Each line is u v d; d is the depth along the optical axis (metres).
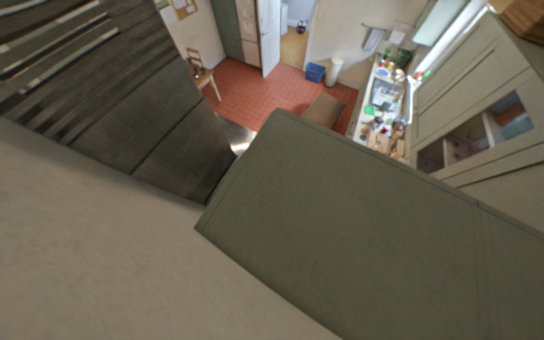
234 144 0.704
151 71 0.229
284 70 3.995
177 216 0.238
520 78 0.527
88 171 0.157
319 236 0.231
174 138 0.318
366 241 0.227
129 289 0.071
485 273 0.200
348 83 3.624
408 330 0.176
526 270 0.198
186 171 0.394
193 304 0.092
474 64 0.796
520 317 0.173
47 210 0.074
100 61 0.264
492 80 0.659
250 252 0.221
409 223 0.238
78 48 0.145
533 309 0.176
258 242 0.227
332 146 0.308
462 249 0.217
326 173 0.280
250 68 4.046
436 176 0.793
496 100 0.603
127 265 0.085
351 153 0.300
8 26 0.099
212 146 0.456
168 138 0.305
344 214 0.246
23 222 0.058
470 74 0.812
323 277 0.206
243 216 0.245
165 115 0.283
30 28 0.189
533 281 0.191
